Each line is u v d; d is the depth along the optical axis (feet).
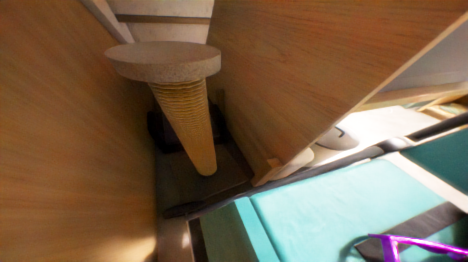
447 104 3.779
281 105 1.044
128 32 2.828
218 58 0.604
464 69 0.724
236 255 0.614
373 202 0.635
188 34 3.301
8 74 0.679
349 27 0.525
